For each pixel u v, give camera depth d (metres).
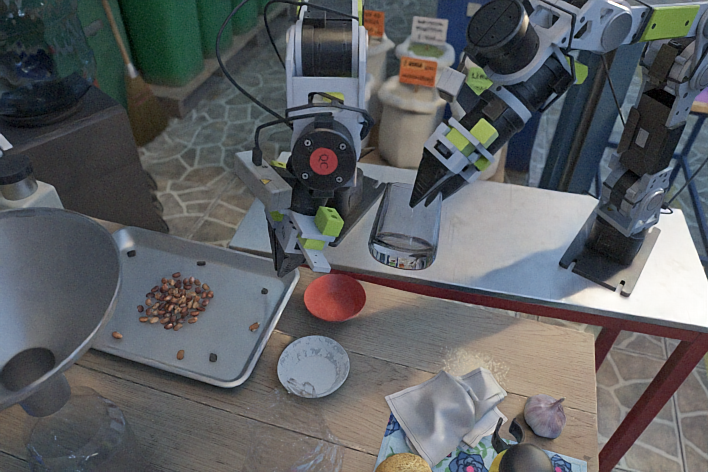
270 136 2.804
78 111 1.147
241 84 3.233
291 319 0.846
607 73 0.875
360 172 1.011
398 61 3.516
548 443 0.699
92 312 0.460
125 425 0.706
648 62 0.717
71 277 0.490
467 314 0.860
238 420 0.716
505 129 0.586
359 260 0.943
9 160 0.851
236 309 0.857
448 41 2.300
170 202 2.384
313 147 0.493
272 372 0.773
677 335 0.874
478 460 0.680
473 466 0.674
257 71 3.367
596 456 0.687
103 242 0.477
